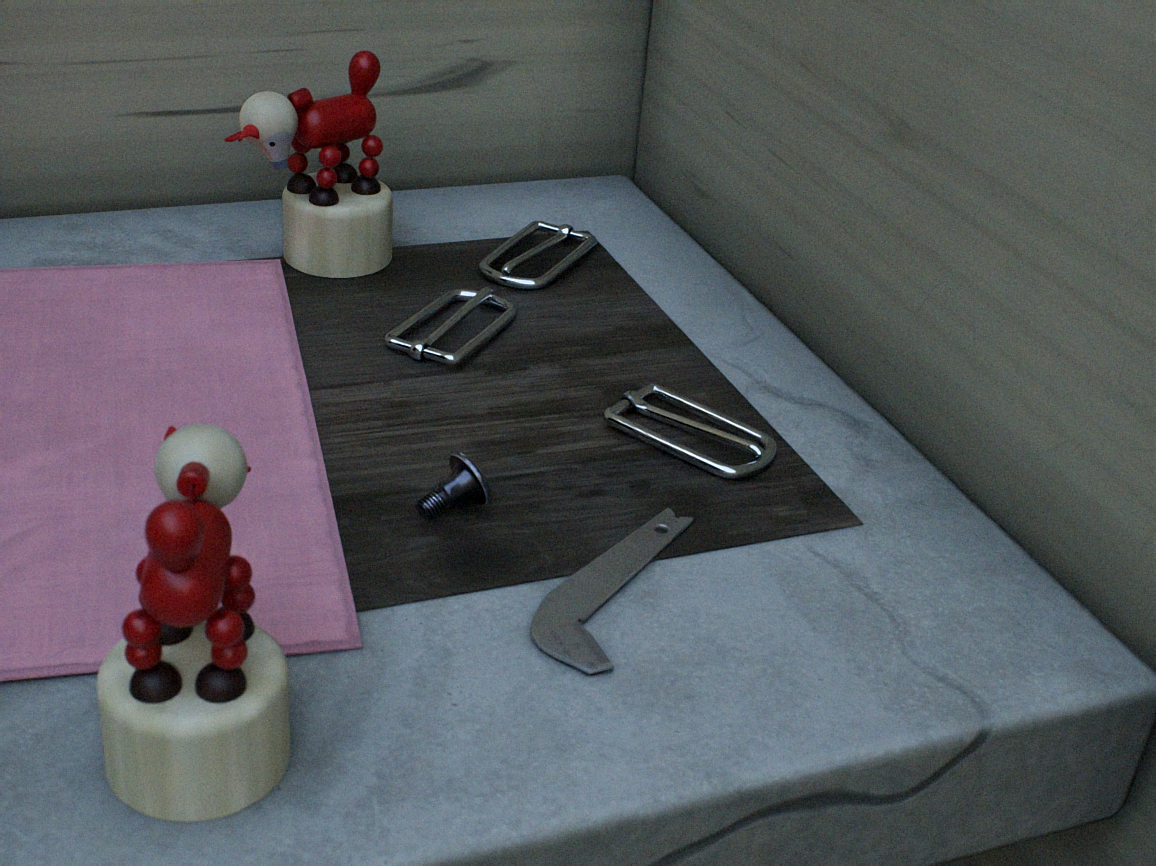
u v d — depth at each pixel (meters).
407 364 0.598
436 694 0.434
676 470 0.547
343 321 0.625
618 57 0.768
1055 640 0.480
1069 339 0.496
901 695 0.451
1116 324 0.475
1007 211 0.517
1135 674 0.469
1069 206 0.488
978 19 0.519
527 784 0.407
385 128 0.741
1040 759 0.460
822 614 0.482
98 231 0.682
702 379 0.607
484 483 0.505
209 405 0.556
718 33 0.692
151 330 0.602
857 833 0.444
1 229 0.676
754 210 0.683
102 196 0.705
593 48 0.760
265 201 0.726
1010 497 0.536
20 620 0.444
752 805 0.419
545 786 0.406
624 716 0.433
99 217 0.695
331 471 0.528
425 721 0.424
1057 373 0.504
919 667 0.463
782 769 0.421
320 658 0.444
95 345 0.588
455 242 0.702
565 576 0.488
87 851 0.374
